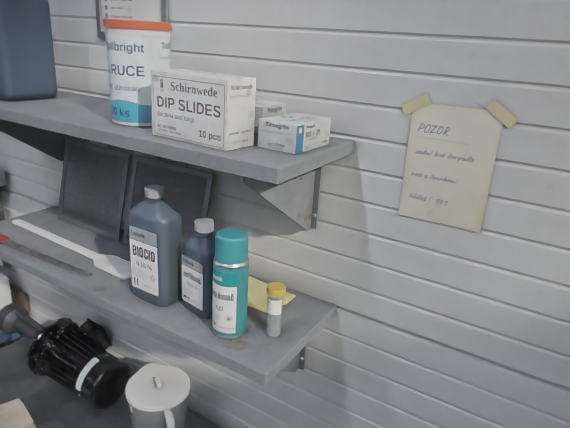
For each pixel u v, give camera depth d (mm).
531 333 834
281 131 771
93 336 1448
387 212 916
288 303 1024
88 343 1422
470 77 780
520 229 799
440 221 865
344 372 1070
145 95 887
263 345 880
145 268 967
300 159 741
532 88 738
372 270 966
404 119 853
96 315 1533
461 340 905
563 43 704
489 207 816
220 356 851
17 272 1733
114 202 1338
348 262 990
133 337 1458
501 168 790
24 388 1429
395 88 847
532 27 717
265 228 1081
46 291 1657
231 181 1098
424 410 987
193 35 1047
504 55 745
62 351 1394
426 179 859
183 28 1056
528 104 745
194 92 769
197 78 757
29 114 964
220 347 866
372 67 859
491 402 905
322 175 969
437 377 951
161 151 796
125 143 837
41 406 1366
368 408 1061
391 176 896
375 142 894
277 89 972
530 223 788
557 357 821
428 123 831
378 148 892
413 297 934
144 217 931
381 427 1057
